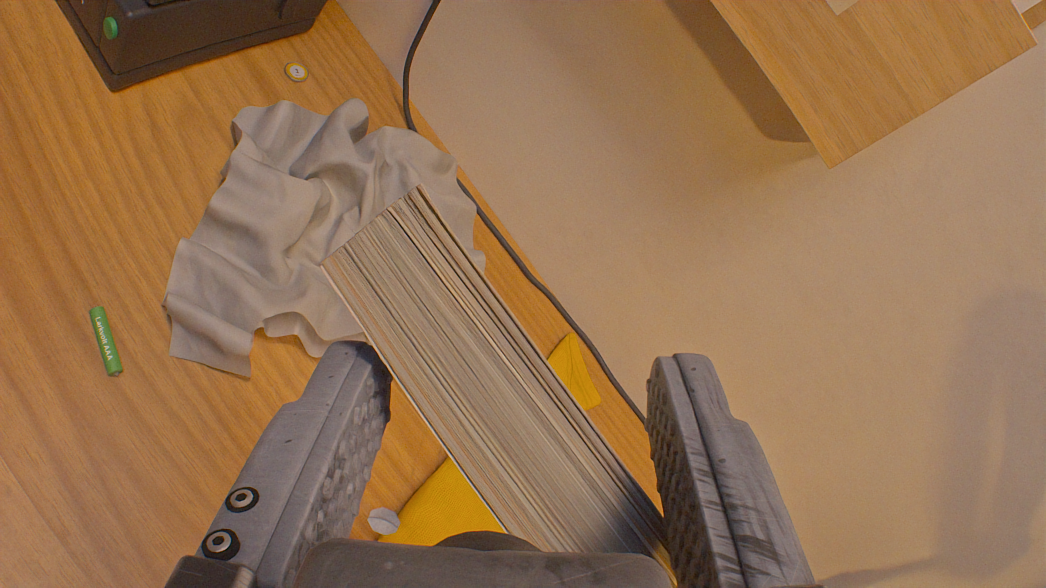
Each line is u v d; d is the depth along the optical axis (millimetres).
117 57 358
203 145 426
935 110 350
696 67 431
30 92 346
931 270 398
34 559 258
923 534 492
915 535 497
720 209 474
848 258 432
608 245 547
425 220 111
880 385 460
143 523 306
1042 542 422
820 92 335
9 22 349
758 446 88
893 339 438
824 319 465
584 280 580
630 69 460
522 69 511
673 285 529
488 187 590
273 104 482
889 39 297
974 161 348
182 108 425
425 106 586
